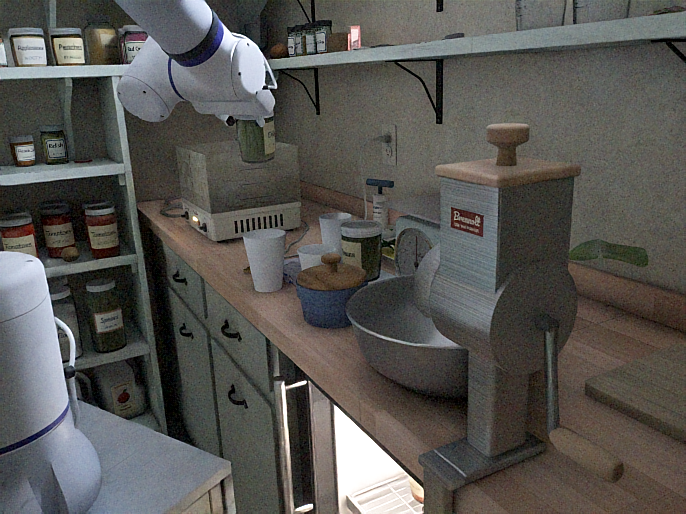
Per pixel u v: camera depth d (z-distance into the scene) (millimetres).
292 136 2305
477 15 1328
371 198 1863
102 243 1979
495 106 1326
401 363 773
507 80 1282
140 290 2076
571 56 1129
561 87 1161
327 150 2069
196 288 1666
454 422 773
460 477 650
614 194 1098
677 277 1017
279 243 1246
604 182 1112
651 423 743
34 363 624
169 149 2336
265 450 1342
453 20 1399
